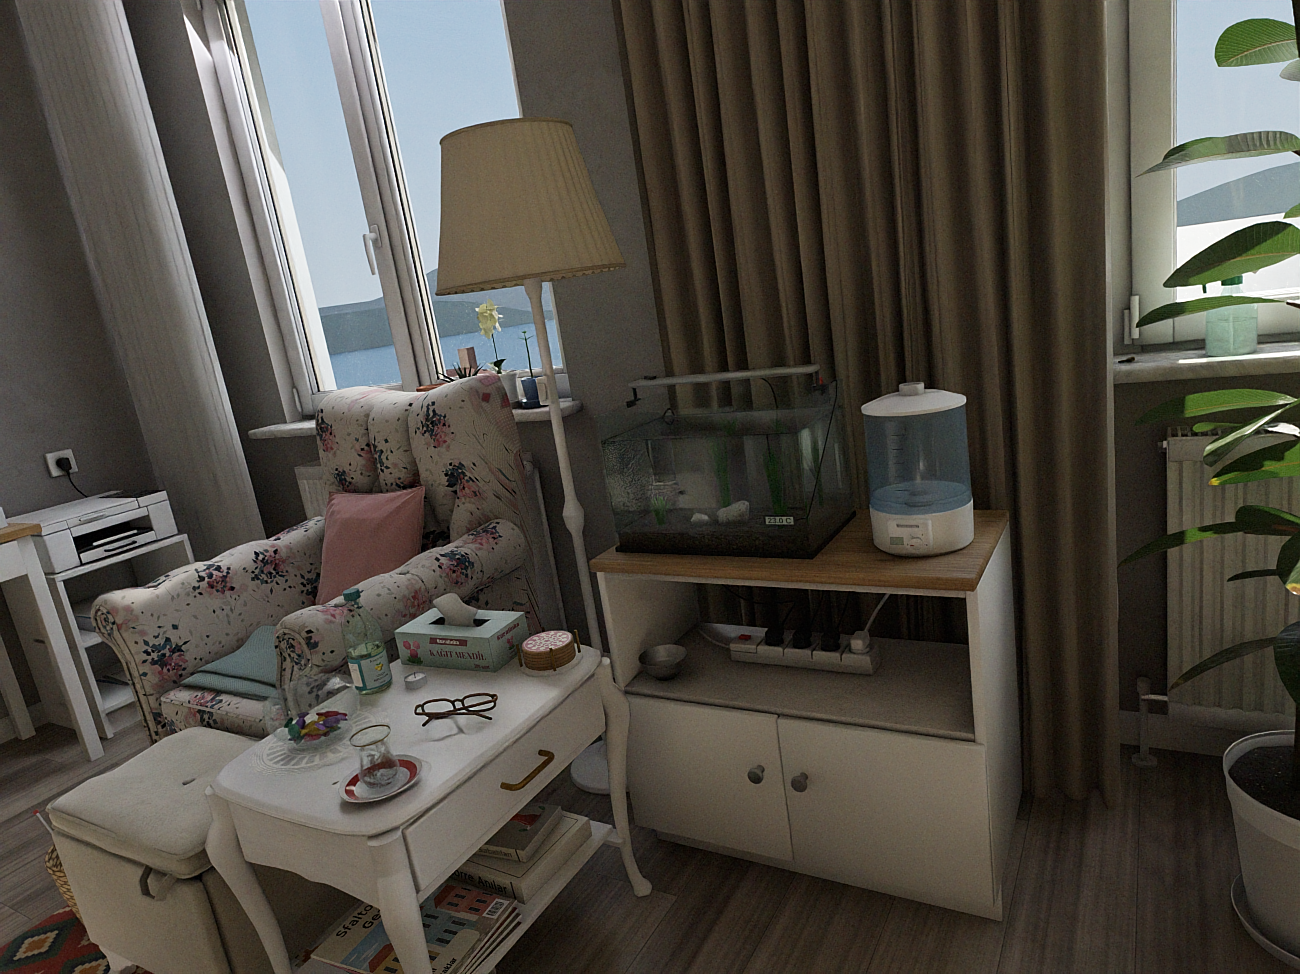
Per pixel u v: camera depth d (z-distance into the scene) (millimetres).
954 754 1330
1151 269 1669
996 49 1427
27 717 2817
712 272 1784
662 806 1678
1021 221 1451
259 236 2944
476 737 1286
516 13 2155
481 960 1329
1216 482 1272
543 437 2499
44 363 2935
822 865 1520
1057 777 1721
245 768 1300
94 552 2700
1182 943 1353
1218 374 1506
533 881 1466
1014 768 1568
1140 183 1639
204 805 1445
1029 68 1424
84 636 2722
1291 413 1582
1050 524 1594
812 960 1430
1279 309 1586
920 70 1454
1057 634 1632
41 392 2927
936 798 1367
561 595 2640
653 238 1850
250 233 2958
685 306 1842
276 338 3044
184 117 2896
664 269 1813
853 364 1658
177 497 3186
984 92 1432
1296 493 1504
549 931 1588
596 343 2313
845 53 1550
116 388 3138
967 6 1394
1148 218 1648
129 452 3177
